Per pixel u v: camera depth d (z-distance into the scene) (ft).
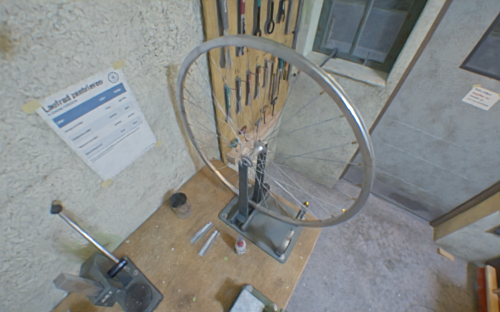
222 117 3.035
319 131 5.409
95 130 1.634
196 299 2.127
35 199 1.458
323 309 4.371
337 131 5.066
